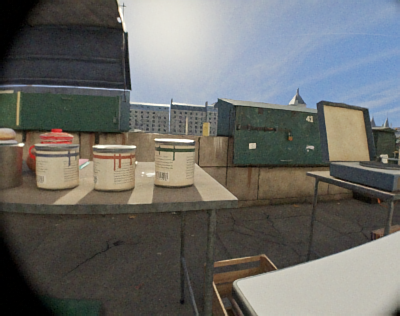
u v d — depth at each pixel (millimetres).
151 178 629
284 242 1760
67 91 2398
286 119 2488
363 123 1209
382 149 2871
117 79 2484
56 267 1175
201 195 479
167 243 1655
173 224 2022
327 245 1707
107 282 1127
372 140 1159
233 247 1652
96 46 2083
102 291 1047
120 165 465
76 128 1916
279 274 192
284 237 1853
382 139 2854
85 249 1440
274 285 176
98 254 1401
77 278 1115
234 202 464
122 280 1164
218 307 818
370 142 1171
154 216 2188
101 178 455
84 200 392
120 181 468
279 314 143
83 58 2144
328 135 1101
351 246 1678
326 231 1986
